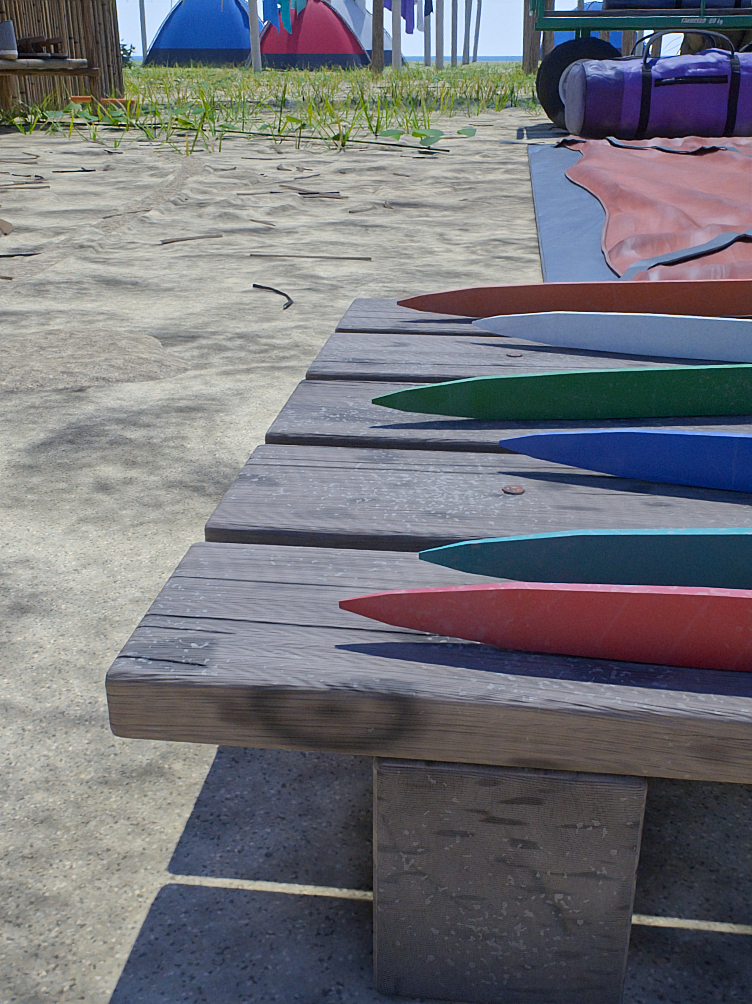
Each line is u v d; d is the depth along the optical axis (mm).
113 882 298
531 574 266
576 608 233
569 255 1207
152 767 347
